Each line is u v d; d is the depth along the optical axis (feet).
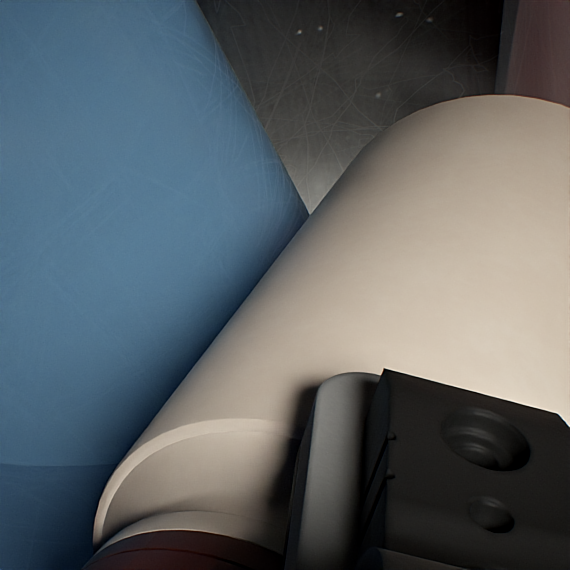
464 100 0.522
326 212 0.475
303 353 0.361
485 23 0.785
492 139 0.477
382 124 0.853
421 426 0.258
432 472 0.245
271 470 0.332
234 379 0.362
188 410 0.359
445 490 0.241
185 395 0.376
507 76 0.655
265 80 0.799
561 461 0.258
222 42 0.764
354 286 0.391
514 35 0.627
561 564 0.229
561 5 0.620
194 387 0.376
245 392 0.351
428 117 0.520
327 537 0.257
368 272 0.397
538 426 0.267
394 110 0.843
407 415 0.260
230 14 0.746
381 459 0.254
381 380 0.284
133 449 0.368
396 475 0.242
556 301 0.398
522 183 0.447
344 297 0.386
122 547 0.323
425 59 0.805
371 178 0.479
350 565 0.251
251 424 0.337
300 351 0.362
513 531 0.235
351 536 0.259
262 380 0.354
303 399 0.340
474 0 0.766
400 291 0.384
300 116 0.833
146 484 0.361
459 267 0.396
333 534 0.258
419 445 0.252
